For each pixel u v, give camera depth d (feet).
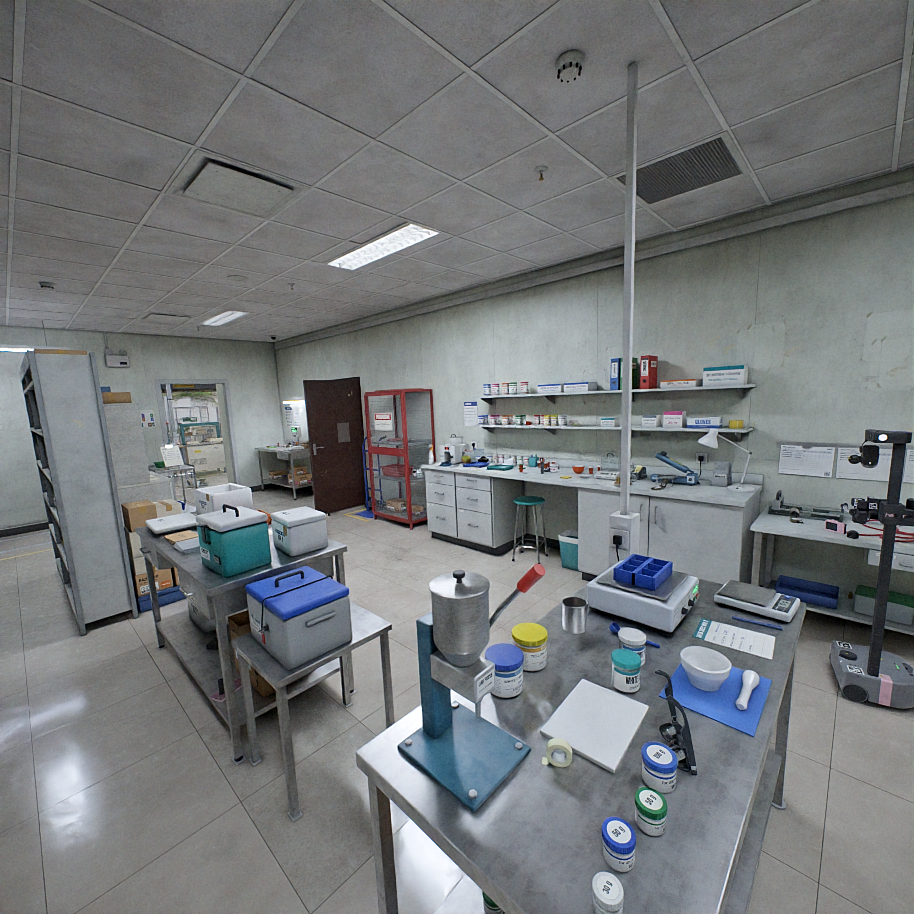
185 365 24.369
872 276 8.886
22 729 7.529
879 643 7.078
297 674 5.518
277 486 28.743
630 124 5.470
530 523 15.767
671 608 4.587
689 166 7.923
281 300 16.853
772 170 8.234
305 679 7.527
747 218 10.170
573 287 13.374
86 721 7.658
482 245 11.624
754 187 8.915
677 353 11.608
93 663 9.419
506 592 11.957
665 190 8.863
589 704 3.624
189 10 4.408
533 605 11.157
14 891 4.968
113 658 9.577
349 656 7.991
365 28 4.711
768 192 9.175
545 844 2.552
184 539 8.276
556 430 14.486
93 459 10.535
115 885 4.985
